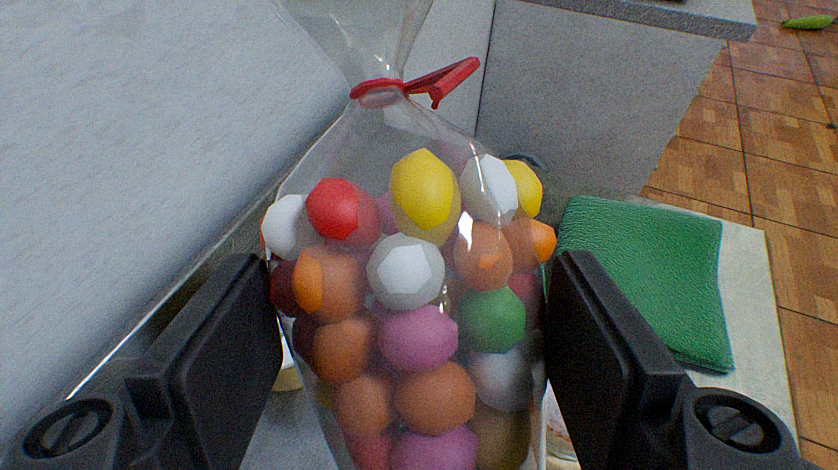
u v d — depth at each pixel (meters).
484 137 1.329
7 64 0.204
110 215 0.278
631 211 0.446
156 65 0.275
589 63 1.063
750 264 0.448
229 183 0.373
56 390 0.281
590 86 1.100
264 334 0.095
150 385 0.061
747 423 0.057
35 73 0.216
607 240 0.416
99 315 0.294
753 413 0.058
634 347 0.065
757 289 0.427
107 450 0.053
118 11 0.243
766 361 0.376
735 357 0.377
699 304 0.398
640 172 1.209
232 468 0.079
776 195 1.835
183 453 0.066
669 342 0.366
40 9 0.210
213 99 0.327
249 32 0.340
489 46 1.130
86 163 0.253
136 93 0.269
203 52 0.306
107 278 0.291
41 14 0.211
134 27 0.255
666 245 0.430
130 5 0.249
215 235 0.354
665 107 1.065
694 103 2.302
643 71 1.028
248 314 0.087
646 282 0.396
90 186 0.260
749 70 2.574
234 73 0.339
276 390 0.340
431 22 0.698
